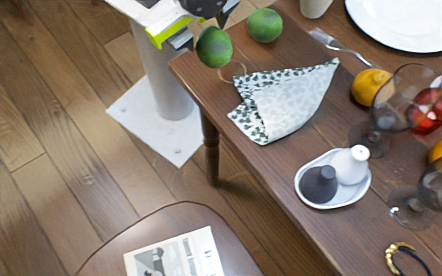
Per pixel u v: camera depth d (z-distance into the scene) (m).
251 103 0.696
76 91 1.565
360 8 0.806
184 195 1.381
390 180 0.656
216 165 1.202
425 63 0.771
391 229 0.619
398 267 0.593
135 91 1.559
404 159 0.674
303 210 0.628
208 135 0.983
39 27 1.706
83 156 1.439
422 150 0.683
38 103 1.535
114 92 1.568
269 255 1.296
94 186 1.388
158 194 1.380
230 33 0.792
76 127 1.492
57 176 1.401
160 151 1.442
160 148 1.448
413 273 0.590
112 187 1.388
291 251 1.304
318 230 0.614
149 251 0.855
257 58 0.765
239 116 0.703
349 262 0.594
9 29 1.696
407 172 0.663
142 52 1.142
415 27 0.801
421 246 0.608
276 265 1.282
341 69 0.758
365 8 0.808
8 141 1.459
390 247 0.597
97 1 1.754
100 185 1.390
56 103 1.537
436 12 0.820
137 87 1.568
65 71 1.607
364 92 0.677
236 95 0.724
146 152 1.452
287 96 0.688
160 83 1.261
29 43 1.666
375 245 0.607
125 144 1.465
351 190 0.640
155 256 0.851
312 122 0.702
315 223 0.619
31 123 1.495
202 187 1.396
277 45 0.781
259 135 0.686
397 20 0.808
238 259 0.858
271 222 1.346
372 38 0.794
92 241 1.302
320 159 0.653
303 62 0.763
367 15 0.799
